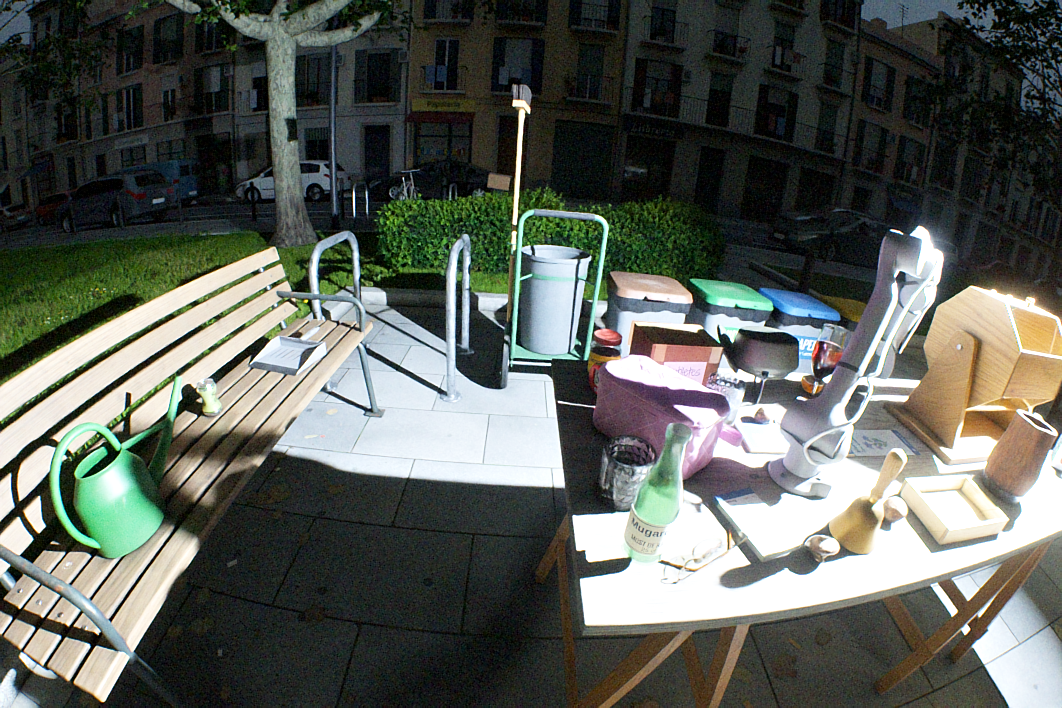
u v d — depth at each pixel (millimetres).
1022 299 4561
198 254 4788
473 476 1753
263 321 1700
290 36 4201
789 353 823
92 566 632
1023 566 652
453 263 2021
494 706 917
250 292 1637
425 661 1017
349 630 1070
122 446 739
